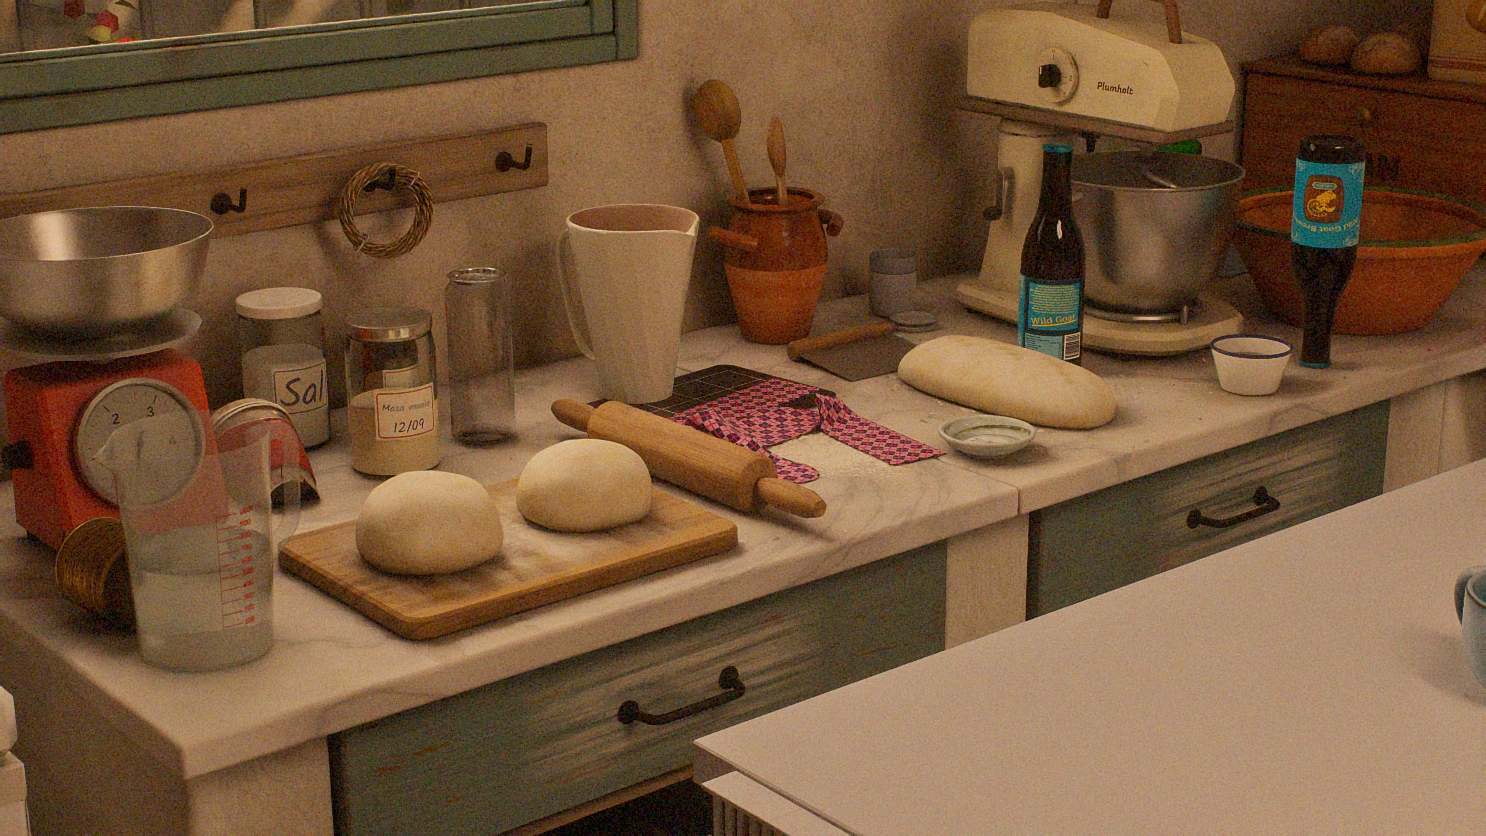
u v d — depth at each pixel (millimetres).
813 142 2696
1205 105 2453
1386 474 2557
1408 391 2475
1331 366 2473
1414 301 2558
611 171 2512
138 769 1704
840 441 2227
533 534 1921
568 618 1793
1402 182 2999
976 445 2143
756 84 2618
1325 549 1846
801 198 2583
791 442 2222
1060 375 2274
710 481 2026
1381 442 2517
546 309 2498
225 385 2261
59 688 1807
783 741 1505
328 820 1722
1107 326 2507
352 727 1703
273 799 1684
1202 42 2478
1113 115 2478
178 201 2161
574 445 1948
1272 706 1555
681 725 1924
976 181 2891
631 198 2539
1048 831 1382
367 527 1833
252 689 1666
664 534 1919
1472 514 1924
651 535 1917
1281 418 2332
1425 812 1405
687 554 1902
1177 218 2445
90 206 2105
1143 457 2199
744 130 2623
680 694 1915
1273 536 1875
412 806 1758
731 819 1436
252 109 2212
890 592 2055
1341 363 2484
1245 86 3201
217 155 2197
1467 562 1816
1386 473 2556
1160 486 2277
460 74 2354
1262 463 2380
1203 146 3171
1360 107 2994
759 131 2638
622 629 1815
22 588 1862
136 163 2144
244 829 1674
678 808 2268
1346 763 1470
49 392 1875
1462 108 2906
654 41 2509
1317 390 2385
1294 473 2423
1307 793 1430
